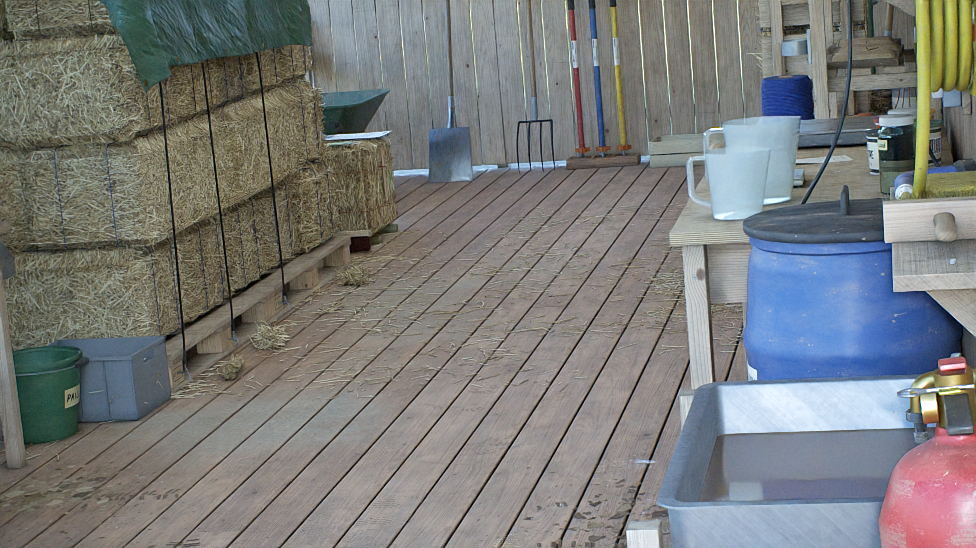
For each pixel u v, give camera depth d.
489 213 10.480
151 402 6.693
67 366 6.378
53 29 6.815
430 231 10.045
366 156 9.691
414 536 5.090
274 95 8.358
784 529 2.791
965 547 1.699
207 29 7.420
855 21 6.977
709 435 3.355
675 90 11.956
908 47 11.651
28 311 7.006
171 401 6.830
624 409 6.221
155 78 6.608
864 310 3.590
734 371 6.556
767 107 6.674
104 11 6.757
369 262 9.282
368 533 5.151
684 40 11.890
